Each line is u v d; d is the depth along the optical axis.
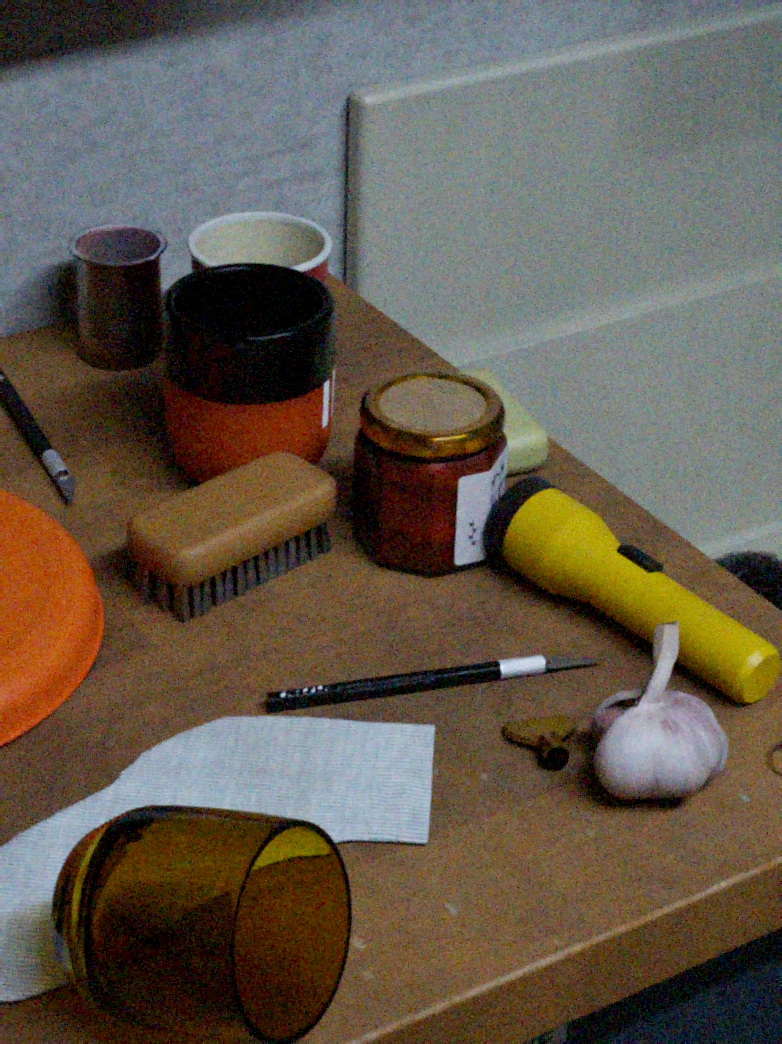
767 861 0.921
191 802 0.937
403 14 1.327
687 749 0.927
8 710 0.964
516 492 1.070
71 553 1.051
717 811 0.946
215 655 1.029
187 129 1.285
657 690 0.937
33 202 1.254
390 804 0.940
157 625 1.048
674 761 0.926
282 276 1.143
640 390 1.523
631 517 1.135
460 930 0.883
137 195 1.288
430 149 1.358
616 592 1.034
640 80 1.420
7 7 1.192
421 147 1.353
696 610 1.015
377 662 1.028
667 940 0.905
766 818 0.943
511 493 1.070
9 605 1.015
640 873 0.913
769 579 1.470
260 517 1.055
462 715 0.997
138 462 1.167
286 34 1.291
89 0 1.215
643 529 1.126
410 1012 0.845
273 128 1.316
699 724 0.934
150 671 1.018
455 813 0.941
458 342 1.441
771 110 1.492
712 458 1.582
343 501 1.141
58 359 1.256
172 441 1.135
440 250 1.398
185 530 1.044
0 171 1.234
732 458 1.593
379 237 1.368
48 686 0.982
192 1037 0.831
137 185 1.285
